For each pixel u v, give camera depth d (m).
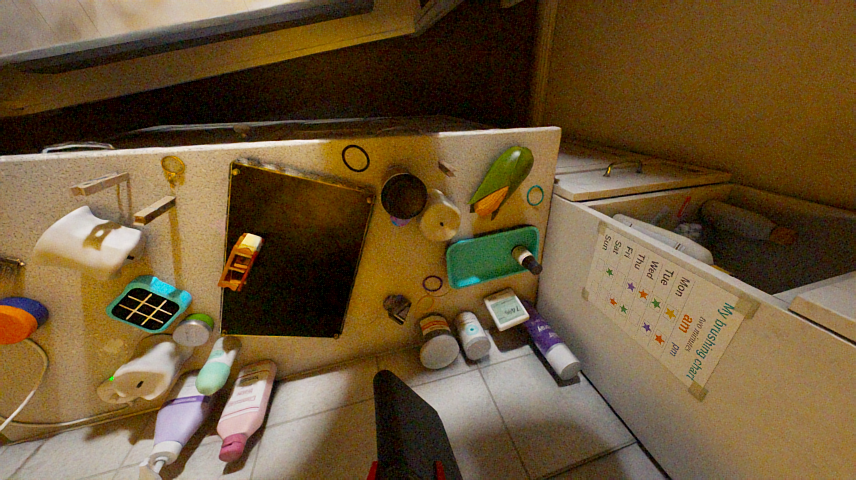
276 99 1.088
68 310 0.427
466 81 1.257
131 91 0.864
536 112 1.317
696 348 0.362
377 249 0.532
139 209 0.400
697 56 0.697
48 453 0.473
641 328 0.436
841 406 0.252
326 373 0.600
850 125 0.496
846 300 0.262
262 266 0.454
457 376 0.590
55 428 0.498
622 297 0.462
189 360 0.517
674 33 0.739
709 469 0.368
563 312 0.619
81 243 0.344
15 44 0.366
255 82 1.049
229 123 0.986
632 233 0.431
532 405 0.534
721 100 0.664
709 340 0.347
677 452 0.408
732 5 0.623
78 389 0.481
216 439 0.489
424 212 0.457
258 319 0.490
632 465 0.454
